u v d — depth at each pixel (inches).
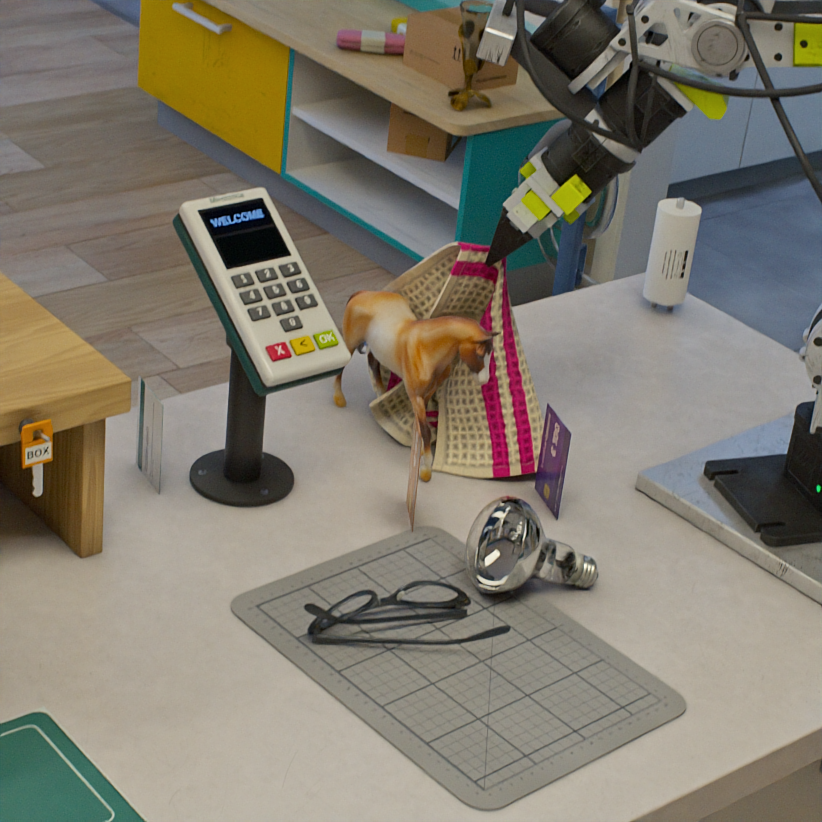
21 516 61.92
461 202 154.62
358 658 56.89
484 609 59.78
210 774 51.78
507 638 58.54
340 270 167.37
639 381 74.59
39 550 60.33
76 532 59.92
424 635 58.25
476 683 56.39
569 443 63.54
